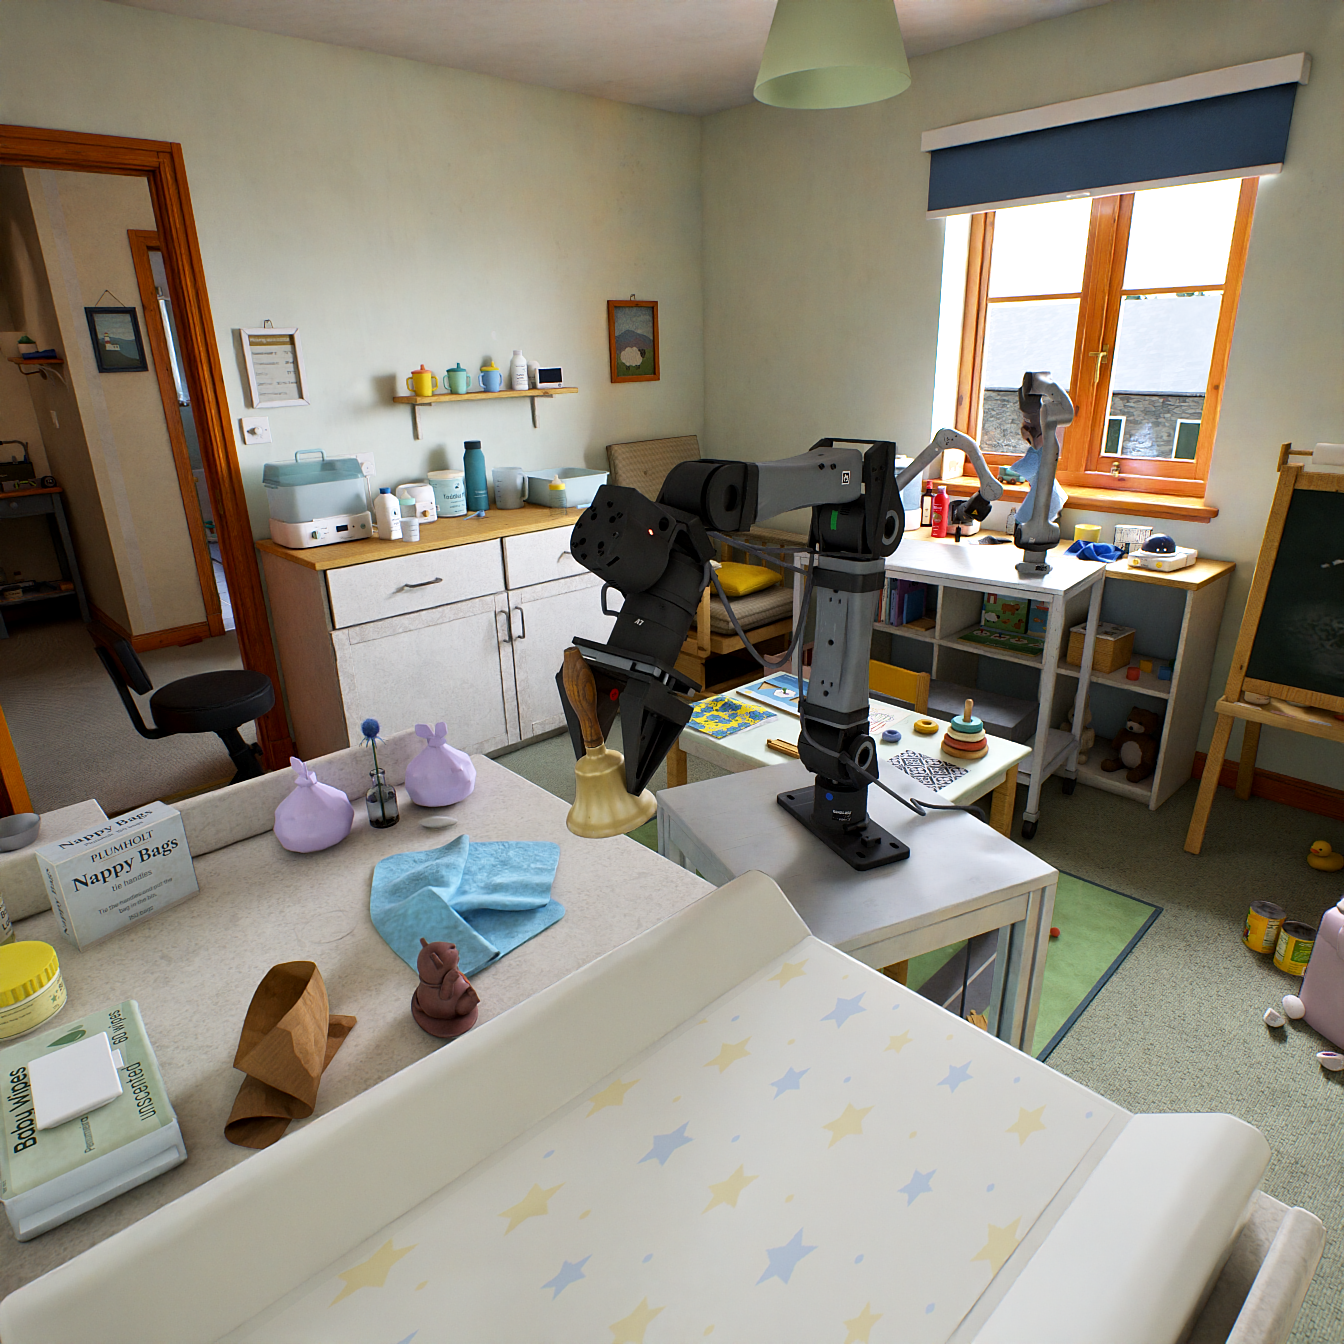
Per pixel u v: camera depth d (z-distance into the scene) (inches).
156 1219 20.42
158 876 35.76
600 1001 27.57
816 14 61.32
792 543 154.32
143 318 171.83
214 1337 19.32
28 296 177.73
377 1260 21.00
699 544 29.74
